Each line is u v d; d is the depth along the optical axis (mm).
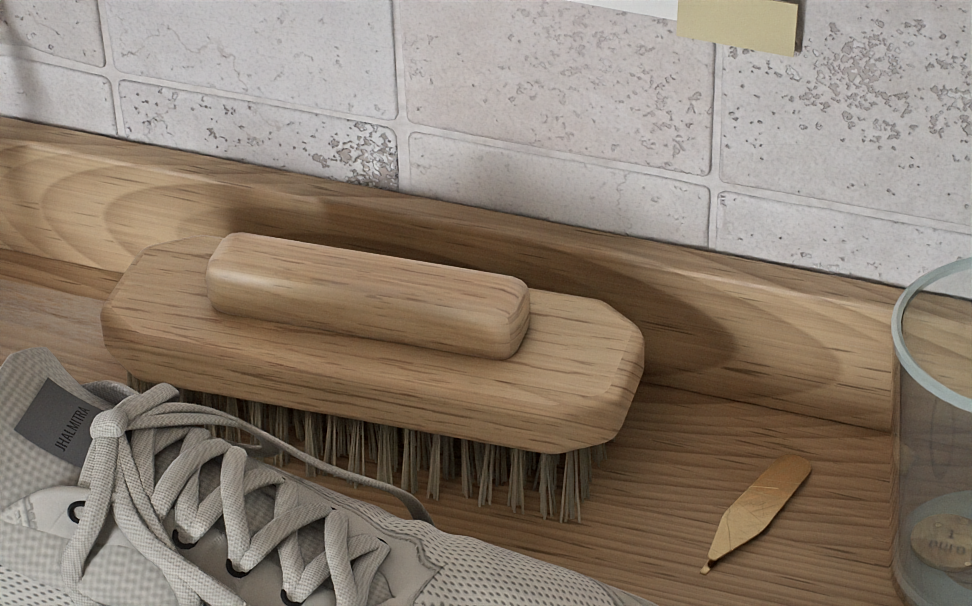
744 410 809
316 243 834
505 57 780
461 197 819
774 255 789
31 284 872
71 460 651
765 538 761
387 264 768
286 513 660
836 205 771
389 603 658
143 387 803
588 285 804
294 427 808
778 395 803
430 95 799
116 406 663
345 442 792
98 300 864
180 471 651
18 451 648
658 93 767
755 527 761
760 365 799
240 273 770
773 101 755
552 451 750
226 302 776
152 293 791
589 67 771
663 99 768
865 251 776
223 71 822
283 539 655
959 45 721
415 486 780
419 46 789
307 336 772
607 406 746
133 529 640
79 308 859
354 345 768
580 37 765
